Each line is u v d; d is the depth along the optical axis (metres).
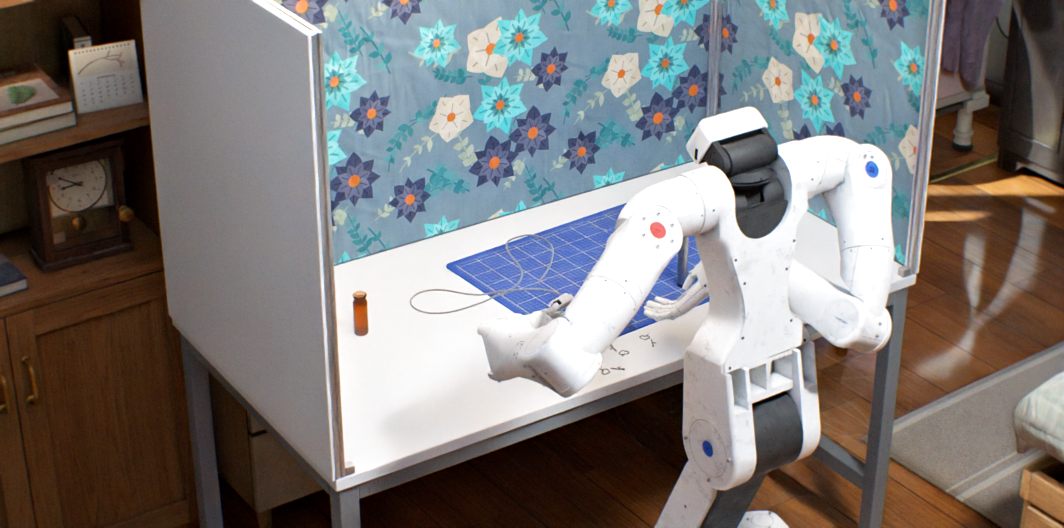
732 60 4.272
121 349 3.978
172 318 3.738
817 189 3.178
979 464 4.590
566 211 4.176
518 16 3.962
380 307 3.786
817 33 3.995
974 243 5.673
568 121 4.151
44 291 3.824
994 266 5.540
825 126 4.053
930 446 4.663
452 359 3.606
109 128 3.752
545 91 4.082
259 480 4.187
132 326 3.973
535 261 3.958
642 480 4.548
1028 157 6.011
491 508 4.442
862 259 3.153
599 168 4.256
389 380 3.536
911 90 3.792
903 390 4.916
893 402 4.064
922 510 4.431
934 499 4.471
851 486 4.523
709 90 4.345
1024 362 5.030
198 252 3.513
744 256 3.118
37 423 3.912
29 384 3.865
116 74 3.823
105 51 3.805
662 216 2.990
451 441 3.357
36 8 3.905
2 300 3.788
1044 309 5.306
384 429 3.385
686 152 4.390
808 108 4.086
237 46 3.108
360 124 3.841
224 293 3.450
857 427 4.758
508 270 3.922
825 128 4.055
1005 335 5.174
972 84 6.137
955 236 5.714
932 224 5.786
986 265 5.545
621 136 4.256
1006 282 5.450
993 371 5.002
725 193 3.062
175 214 3.569
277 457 4.192
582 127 4.181
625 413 4.818
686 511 3.430
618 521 4.397
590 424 4.771
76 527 4.081
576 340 2.847
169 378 4.080
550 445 4.684
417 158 3.957
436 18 3.846
